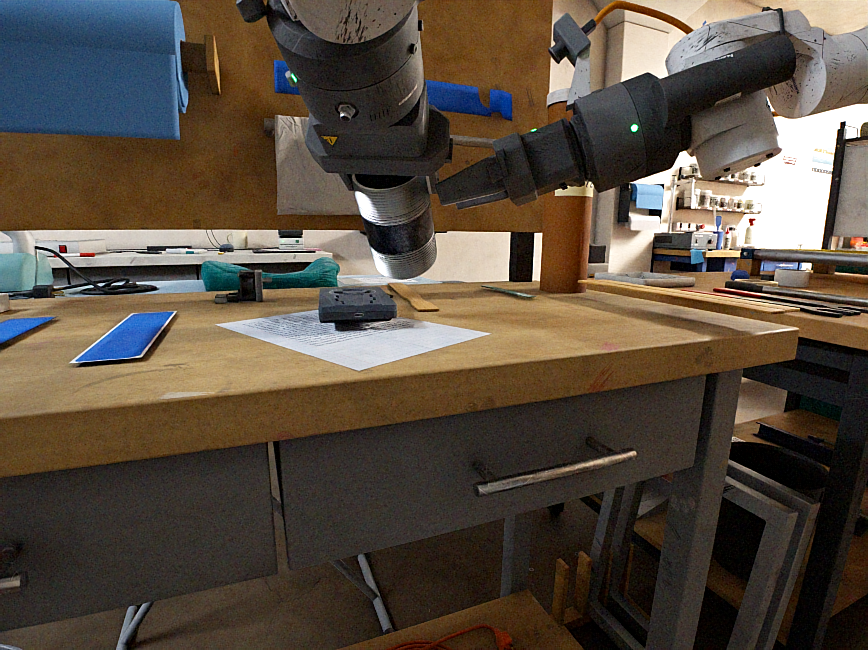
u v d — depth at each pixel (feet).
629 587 4.213
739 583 3.378
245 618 3.809
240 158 2.275
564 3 9.840
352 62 0.815
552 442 1.439
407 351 1.245
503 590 3.418
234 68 2.187
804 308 2.806
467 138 2.476
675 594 1.934
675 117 1.151
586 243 2.487
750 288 3.688
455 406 1.125
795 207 14.210
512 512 1.432
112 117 1.659
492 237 10.240
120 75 1.643
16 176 1.936
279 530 5.004
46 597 0.966
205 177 2.231
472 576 4.367
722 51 1.173
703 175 1.298
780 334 1.590
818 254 4.718
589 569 3.684
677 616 1.927
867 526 3.982
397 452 1.236
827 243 6.604
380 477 1.230
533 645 2.878
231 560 1.115
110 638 3.531
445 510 1.332
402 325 1.589
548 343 1.358
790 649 2.838
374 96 0.911
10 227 1.962
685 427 1.679
